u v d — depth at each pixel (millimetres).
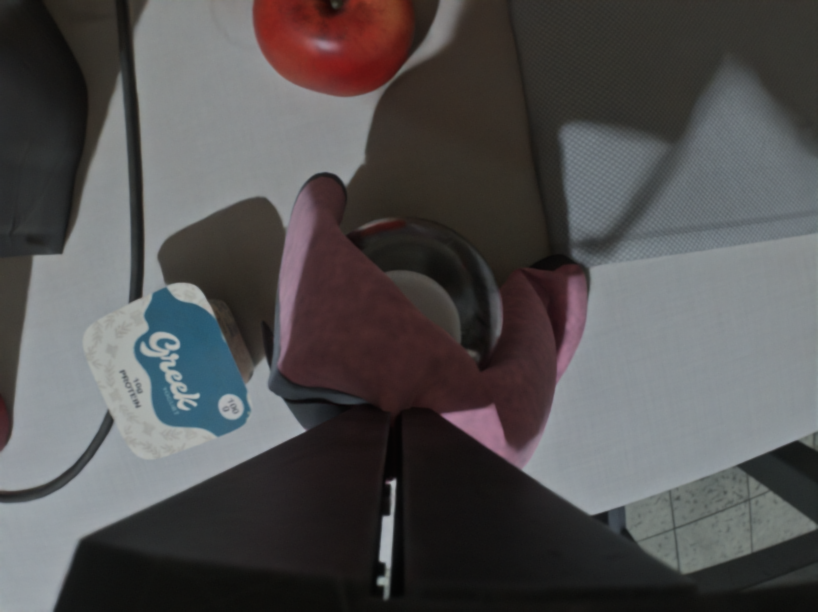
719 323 268
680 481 280
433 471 63
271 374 139
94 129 259
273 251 265
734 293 267
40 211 240
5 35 200
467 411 136
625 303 268
